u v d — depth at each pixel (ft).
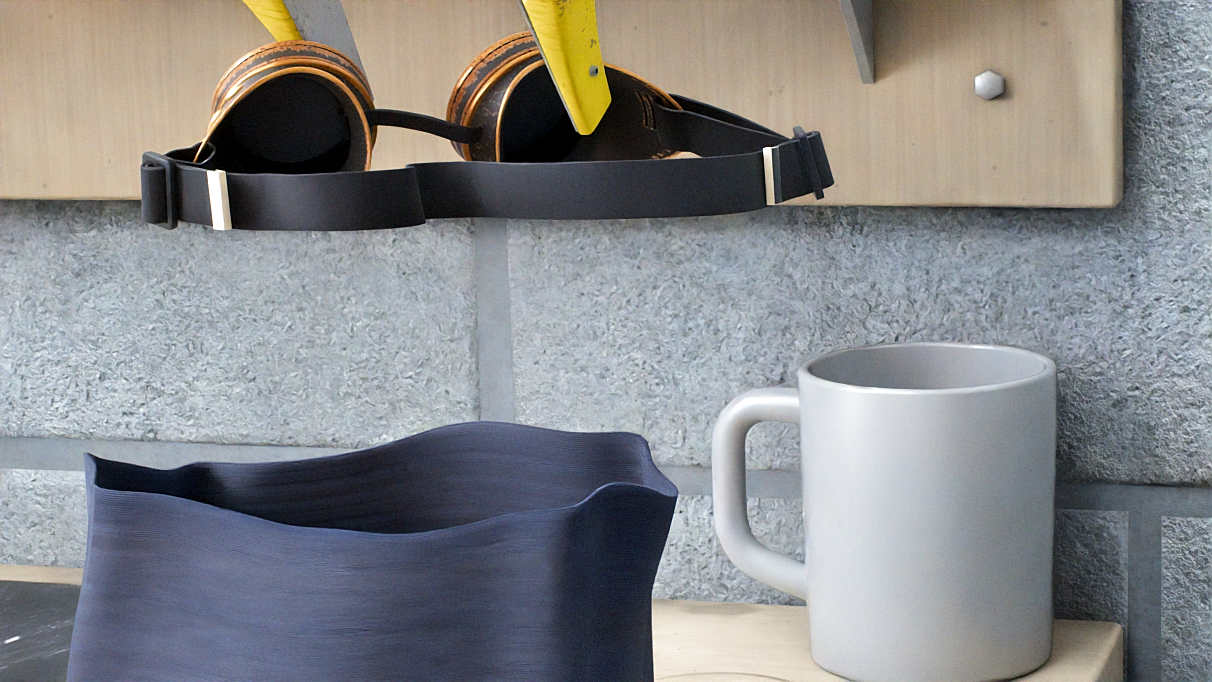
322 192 2.245
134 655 2.309
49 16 3.401
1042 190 3.078
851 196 3.144
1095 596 3.215
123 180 3.410
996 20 3.060
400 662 2.228
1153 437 3.160
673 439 3.331
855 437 2.942
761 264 3.261
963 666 2.960
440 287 3.391
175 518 2.306
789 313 3.262
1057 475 3.202
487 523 2.218
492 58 2.462
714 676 3.044
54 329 3.557
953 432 2.911
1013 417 2.930
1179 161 3.097
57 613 3.339
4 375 3.591
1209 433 3.140
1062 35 3.042
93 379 3.553
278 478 2.505
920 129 3.107
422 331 3.408
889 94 3.110
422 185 2.356
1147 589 3.201
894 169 3.124
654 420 3.334
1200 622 3.183
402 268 3.402
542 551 2.210
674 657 3.117
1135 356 3.150
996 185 3.093
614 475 2.440
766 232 3.253
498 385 3.395
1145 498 3.183
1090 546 3.207
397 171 2.261
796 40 3.131
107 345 3.539
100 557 2.314
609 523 2.251
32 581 3.522
